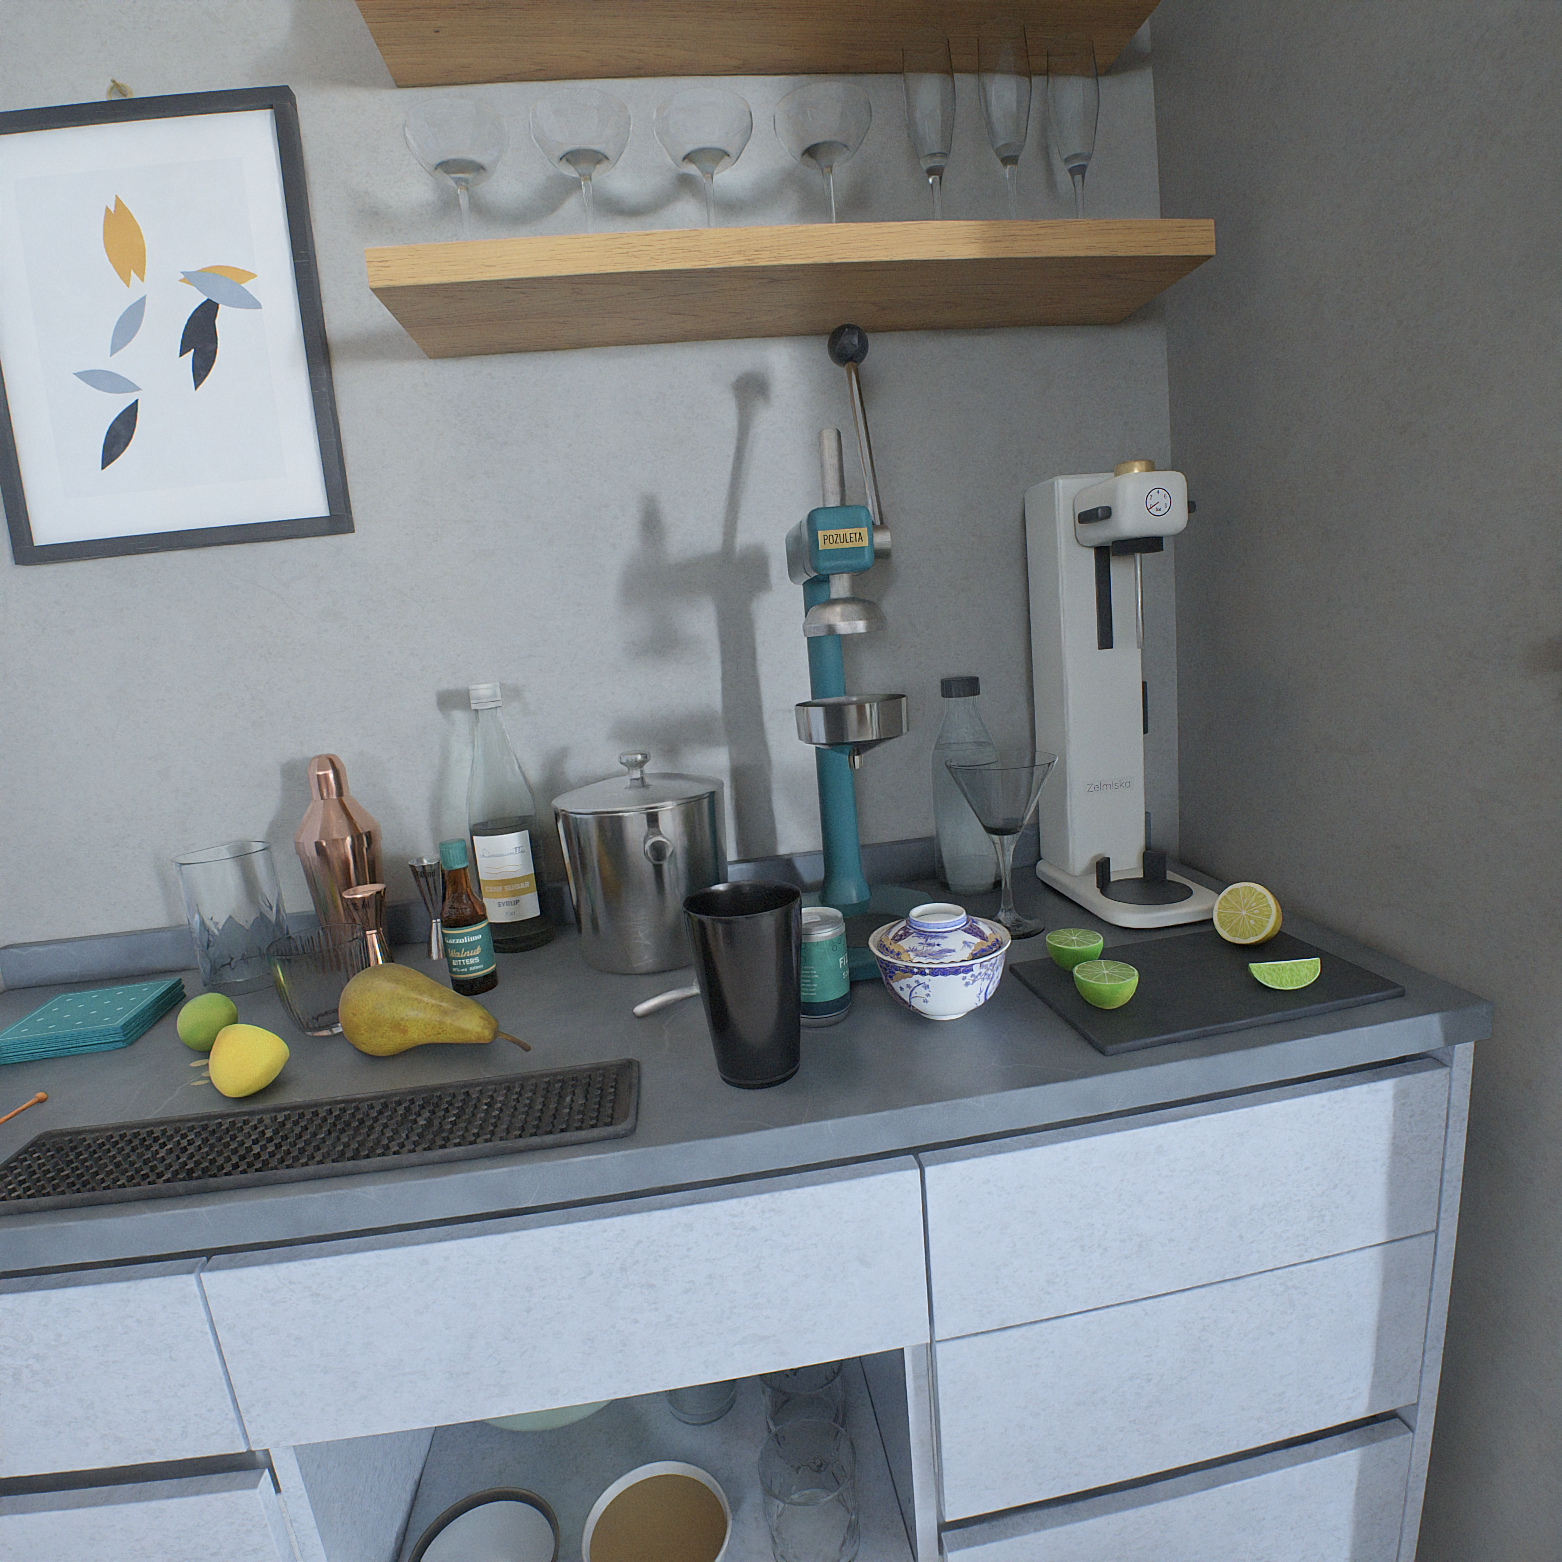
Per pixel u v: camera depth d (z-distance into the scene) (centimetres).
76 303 86.2
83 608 92.2
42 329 86.1
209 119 85.0
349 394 92.5
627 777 89.3
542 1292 58.9
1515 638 63.5
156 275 86.8
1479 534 65.4
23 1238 51.1
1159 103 97.7
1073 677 93.0
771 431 99.0
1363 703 79.6
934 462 102.0
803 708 78.6
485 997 82.9
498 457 95.6
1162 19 94.5
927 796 108.4
